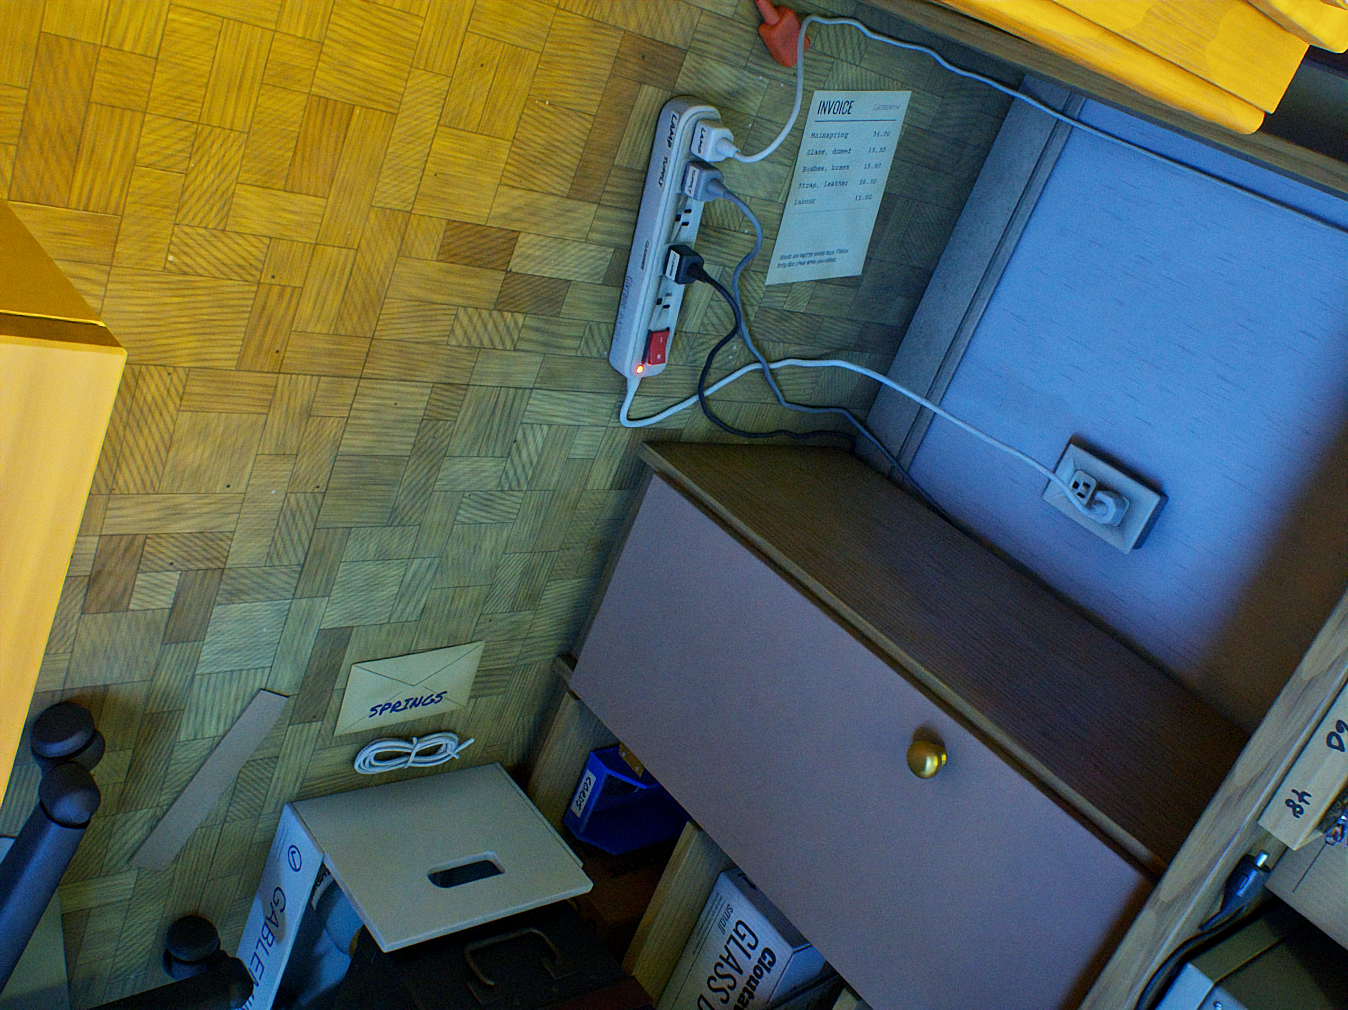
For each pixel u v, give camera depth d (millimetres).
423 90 1024
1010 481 1513
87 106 872
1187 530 1367
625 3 1102
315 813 1339
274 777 1309
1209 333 1352
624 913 1507
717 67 1201
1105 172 1434
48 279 363
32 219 887
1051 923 1040
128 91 884
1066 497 1425
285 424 1101
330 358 1096
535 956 1312
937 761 1088
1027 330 1499
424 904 1280
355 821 1350
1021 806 1059
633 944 1389
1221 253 1344
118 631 1102
